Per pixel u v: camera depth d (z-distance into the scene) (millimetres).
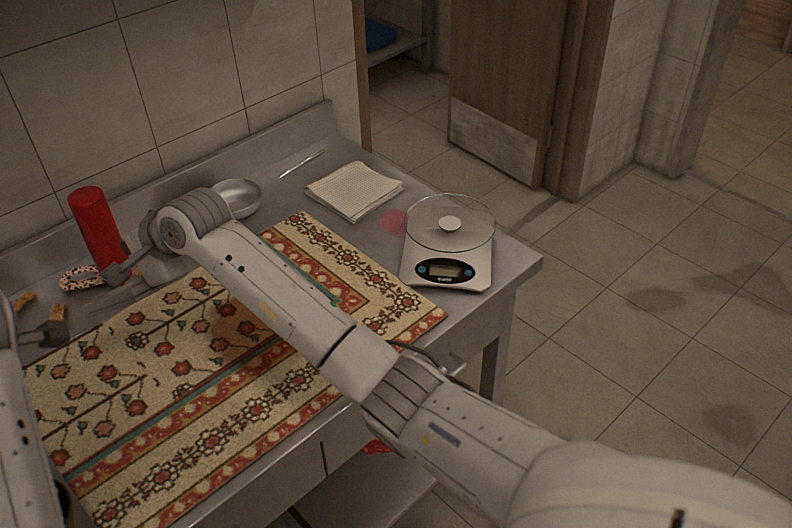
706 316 2338
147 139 1300
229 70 1353
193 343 1135
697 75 2606
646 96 2796
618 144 2831
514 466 572
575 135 2609
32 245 1218
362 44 1567
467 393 727
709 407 2069
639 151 2964
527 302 2396
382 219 1375
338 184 1450
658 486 393
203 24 1266
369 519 1593
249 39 1351
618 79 2548
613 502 394
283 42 1411
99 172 1263
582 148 2616
